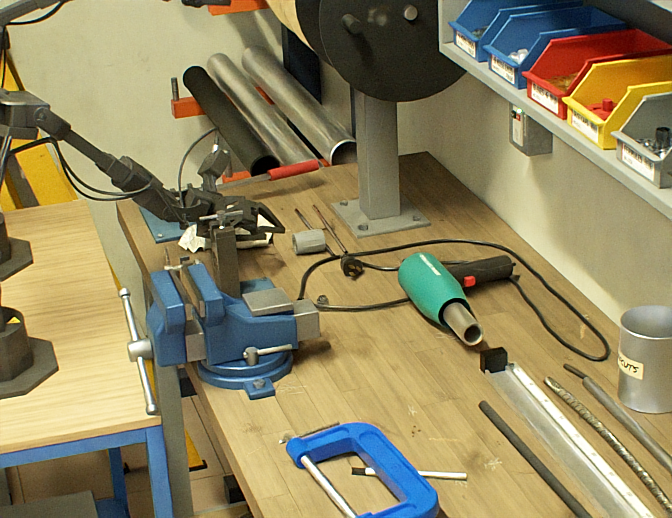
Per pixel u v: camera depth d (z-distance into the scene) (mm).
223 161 2384
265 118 3209
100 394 2167
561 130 1802
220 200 2379
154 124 3747
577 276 2339
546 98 1858
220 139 3820
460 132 2747
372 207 2582
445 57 2327
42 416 2115
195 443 3645
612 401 1965
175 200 2311
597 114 1770
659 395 1947
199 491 3447
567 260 2367
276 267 2451
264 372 2084
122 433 2098
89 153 2200
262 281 2385
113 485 3145
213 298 2015
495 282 2356
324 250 2504
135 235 2605
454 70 2341
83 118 3682
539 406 1976
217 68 3594
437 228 2566
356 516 1746
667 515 1744
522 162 2479
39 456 2075
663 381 1938
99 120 3697
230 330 2065
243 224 2353
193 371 2149
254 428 1980
